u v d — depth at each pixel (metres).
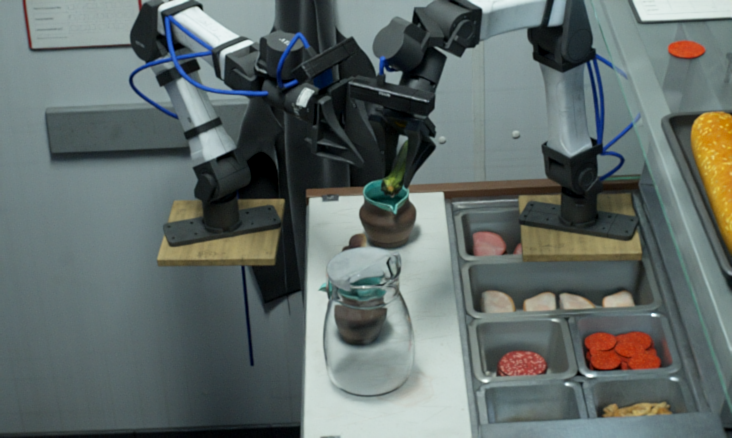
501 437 2.336
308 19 3.164
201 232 2.881
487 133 3.360
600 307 2.896
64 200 3.401
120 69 3.267
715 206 1.848
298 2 3.115
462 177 3.406
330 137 2.555
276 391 3.642
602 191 2.831
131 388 3.627
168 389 3.631
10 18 3.208
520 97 3.325
